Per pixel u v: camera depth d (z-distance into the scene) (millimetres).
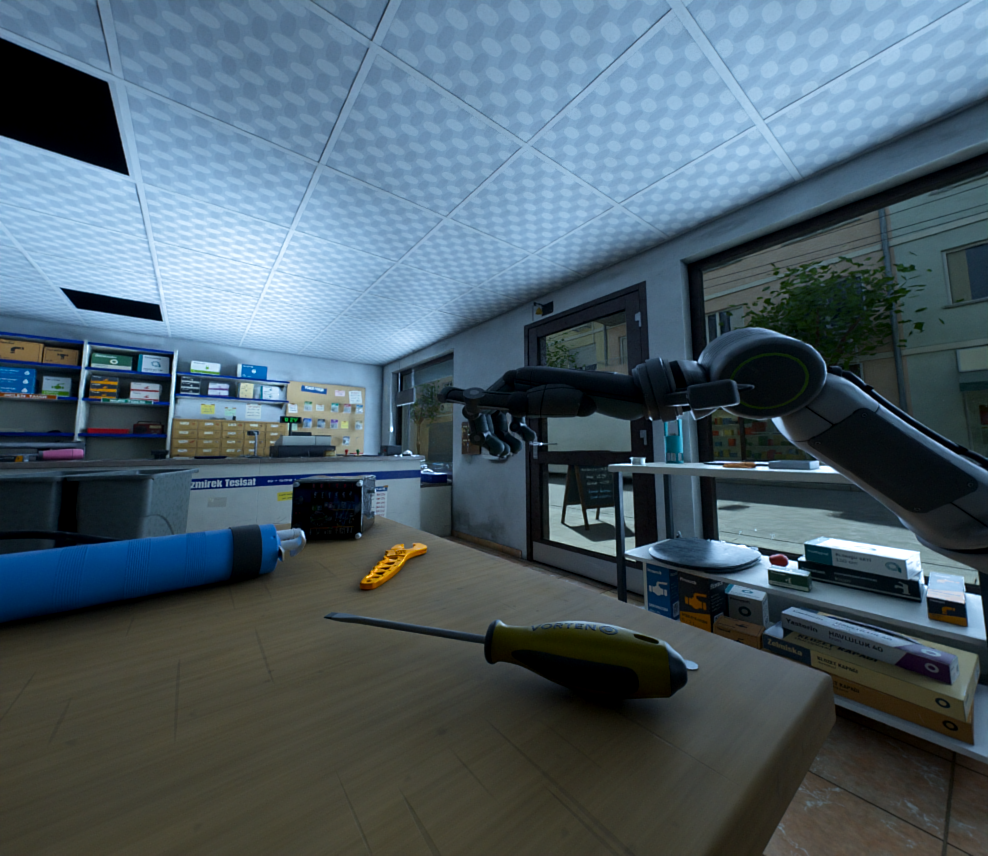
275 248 2251
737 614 1602
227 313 3321
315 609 308
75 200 1812
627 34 1094
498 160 1571
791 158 1565
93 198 1798
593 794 142
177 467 2341
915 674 1087
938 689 1020
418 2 1014
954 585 1141
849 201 1626
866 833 846
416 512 3283
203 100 1296
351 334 3944
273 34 1090
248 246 2227
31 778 150
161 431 3776
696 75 1215
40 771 153
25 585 276
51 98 1284
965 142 1337
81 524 1446
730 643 252
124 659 235
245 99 1293
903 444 277
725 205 1868
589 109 1336
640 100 1302
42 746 166
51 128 1404
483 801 140
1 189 1734
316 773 152
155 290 2838
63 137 1444
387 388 5269
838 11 1038
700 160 1572
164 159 1558
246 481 2550
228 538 365
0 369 3085
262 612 302
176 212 1906
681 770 153
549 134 1441
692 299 2142
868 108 1336
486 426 373
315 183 1699
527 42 1114
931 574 1241
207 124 1391
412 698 197
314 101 1301
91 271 2532
